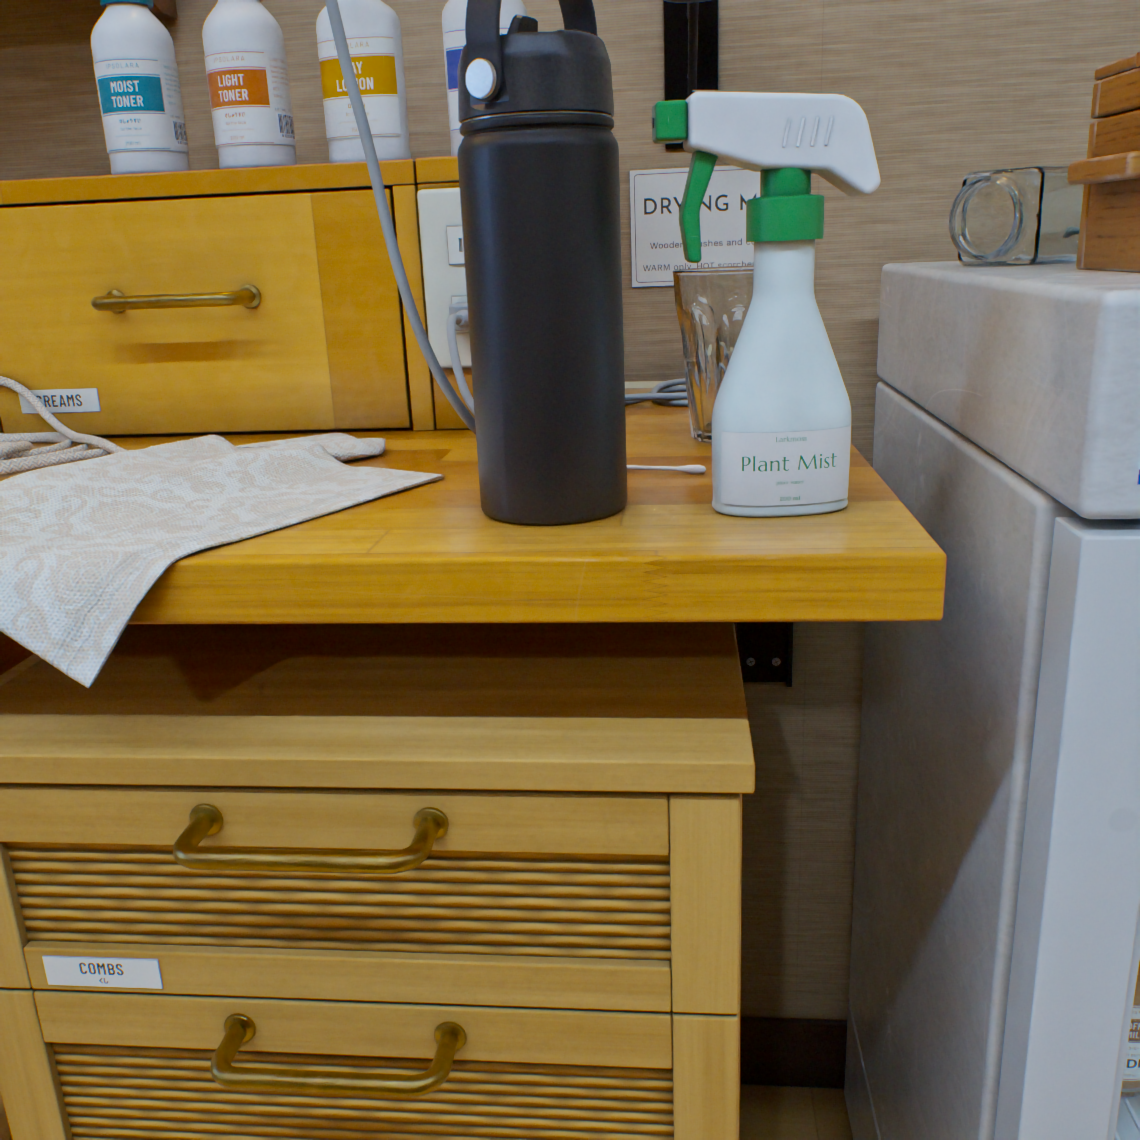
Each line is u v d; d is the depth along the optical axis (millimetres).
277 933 525
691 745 477
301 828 498
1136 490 421
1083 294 425
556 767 470
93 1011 544
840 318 902
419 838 468
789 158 447
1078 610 434
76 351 767
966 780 603
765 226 455
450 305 692
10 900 529
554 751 477
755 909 1083
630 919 501
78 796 505
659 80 861
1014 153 850
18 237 746
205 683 571
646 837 480
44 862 526
